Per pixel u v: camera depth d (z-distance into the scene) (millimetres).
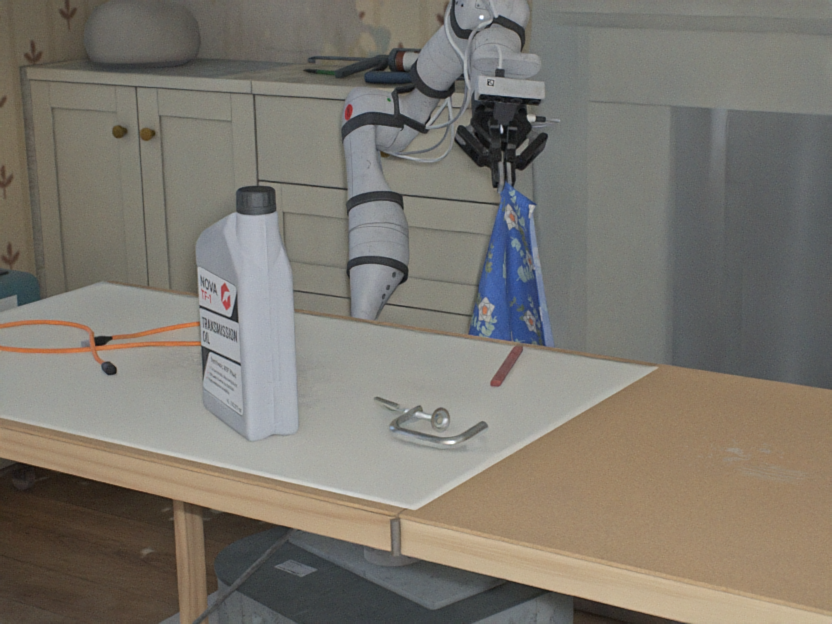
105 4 3999
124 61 3947
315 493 1557
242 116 3737
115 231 4049
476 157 2170
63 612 3045
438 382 1895
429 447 1677
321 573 2444
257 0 4068
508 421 1753
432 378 1911
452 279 3527
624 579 1383
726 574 1357
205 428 1749
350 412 1794
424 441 1669
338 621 2283
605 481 1573
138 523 3467
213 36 4171
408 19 3837
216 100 3768
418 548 1499
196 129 3830
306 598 2359
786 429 1711
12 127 4104
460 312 3527
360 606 2330
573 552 1407
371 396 1848
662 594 1366
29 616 3031
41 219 4174
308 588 2393
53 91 4049
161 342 2066
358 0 3902
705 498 1524
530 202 2112
